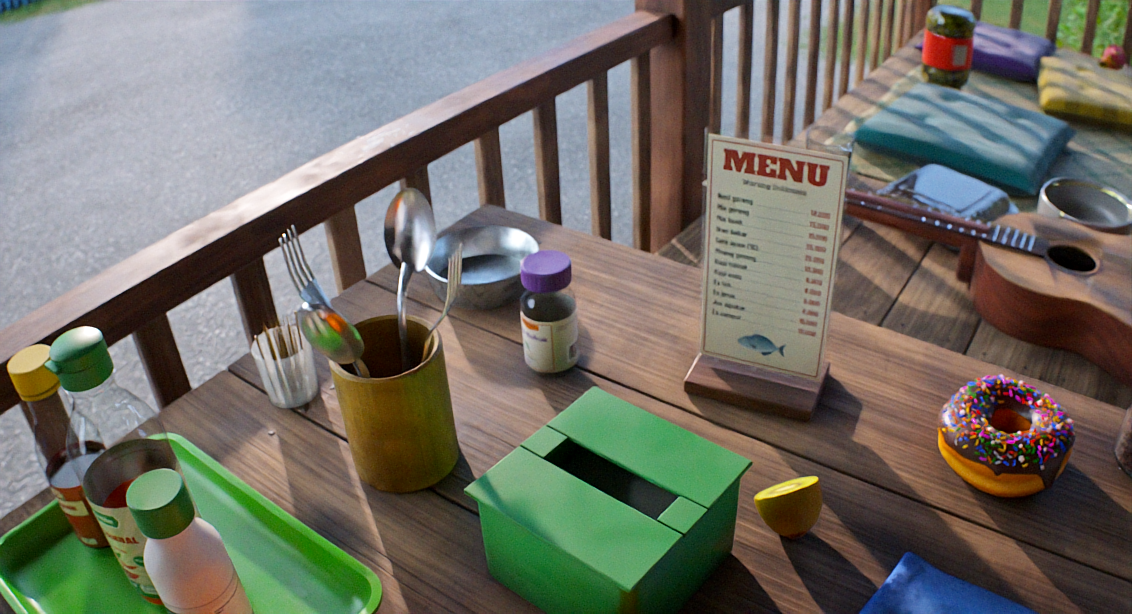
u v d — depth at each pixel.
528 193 2.685
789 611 0.526
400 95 3.485
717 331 0.710
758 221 0.643
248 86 3.744
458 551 0.584
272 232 0.899
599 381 0.730
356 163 0.974
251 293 0.925
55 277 2.424
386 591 0.556
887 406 0.682
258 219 0.880
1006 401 0.615
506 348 0.775
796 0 1.883
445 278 0.868
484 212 0.989
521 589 0.538
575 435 0.559
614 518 0.498
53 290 2.360
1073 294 1.196
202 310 2.229
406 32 4.260
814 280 0.646
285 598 0.547
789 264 0.649
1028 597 0.512
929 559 0.549
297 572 0.565
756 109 3.186
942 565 0.544
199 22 4.865
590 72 1.284
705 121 1.587
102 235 2.631
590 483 0.564
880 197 1.445
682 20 1.426
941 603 0.501
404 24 4.390
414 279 0.878
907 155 1.764
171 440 0.657
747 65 1.764
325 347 0.533
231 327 2.156
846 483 0.615
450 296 0.561
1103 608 0.495
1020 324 1.252
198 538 0.438
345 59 3.955
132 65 4.246
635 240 1.607
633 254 0.897
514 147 2.981
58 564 0.566
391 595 0.553
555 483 0.524
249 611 0.478
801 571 0.552
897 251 1.498
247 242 0.876
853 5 2.203
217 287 2.322
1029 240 1.320
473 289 0.810
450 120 1.073
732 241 0.662
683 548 0.495
